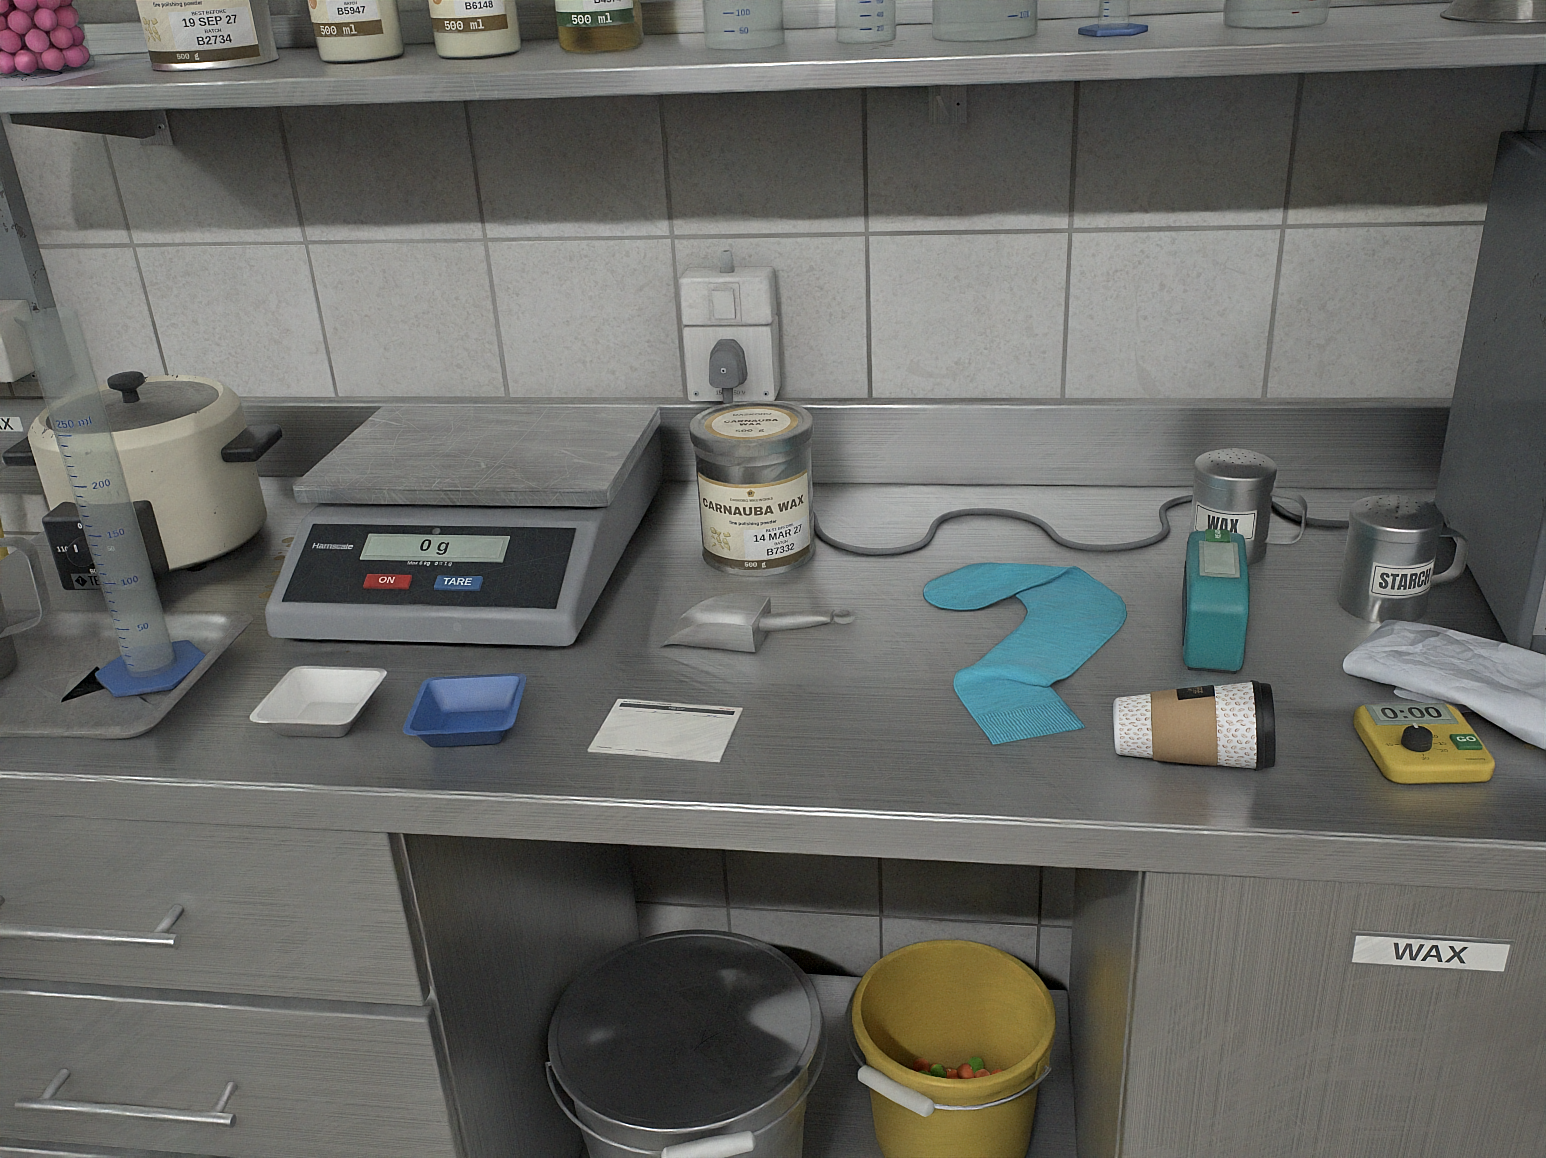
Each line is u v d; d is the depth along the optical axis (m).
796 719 1.099
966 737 1.064
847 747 1.060
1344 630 1.180
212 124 1.450
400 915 1.107
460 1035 1.227
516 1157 1.383
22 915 1.169
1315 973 1.003
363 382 1.559
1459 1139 1.054
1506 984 0.984
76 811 1.098
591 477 1.275
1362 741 1.034
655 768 1.048
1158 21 1.216
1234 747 0.981
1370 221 1.329
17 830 1.125
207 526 1.372
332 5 1.211
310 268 1.508
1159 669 1.139
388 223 1.471
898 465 1.496
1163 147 1.326
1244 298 1.379
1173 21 1.210
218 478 1.370
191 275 1.531
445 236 1.468
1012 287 1.407
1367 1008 1.011
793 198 1.398
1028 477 1.480
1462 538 1.185
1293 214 1.336
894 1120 1.509
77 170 1.495
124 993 1.205
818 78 1.102
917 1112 1.432
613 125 1.391
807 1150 1.589
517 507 1.287
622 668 1.184
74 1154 1.306
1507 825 0.939
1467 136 1.284
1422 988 0.996
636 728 1.095
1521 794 0.968
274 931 1.135
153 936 1.102
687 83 1.119
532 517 1.265
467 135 1.417
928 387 1.467
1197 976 1.020
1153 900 0.995
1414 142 1.292
